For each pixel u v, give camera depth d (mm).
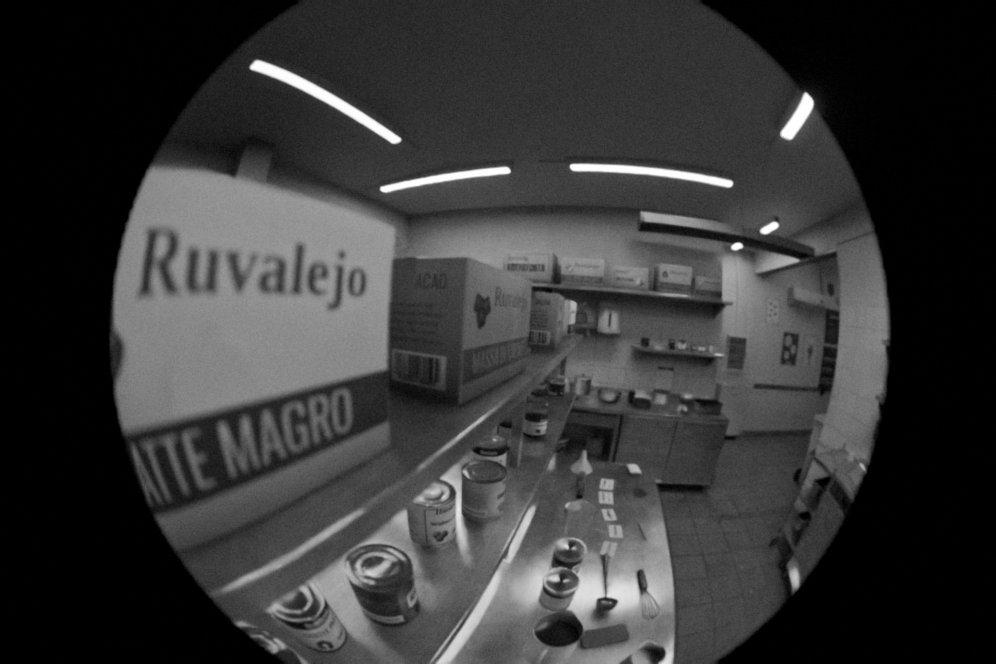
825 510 671
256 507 105
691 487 2653
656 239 3198
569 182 2807
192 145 940
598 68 1083
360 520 146
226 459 93
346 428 184
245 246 102
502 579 806
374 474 190
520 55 1069
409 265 377
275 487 122
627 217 3294
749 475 2604
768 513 1743
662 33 640
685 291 2809
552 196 3273
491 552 497
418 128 1875
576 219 3509
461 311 354
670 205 2886
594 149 2049
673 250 3137
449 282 357
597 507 1256
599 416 2884
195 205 67
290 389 139
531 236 3716
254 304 113
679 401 3085
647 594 630
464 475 602
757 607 637
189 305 76
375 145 2081
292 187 2253
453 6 676
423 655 227
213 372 91
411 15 704
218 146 1263
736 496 2255
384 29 772
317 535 115
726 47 483
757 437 3684
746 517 1840
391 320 394
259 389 118
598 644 470
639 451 2760
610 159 2136
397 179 2840
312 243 144
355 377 192
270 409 125
